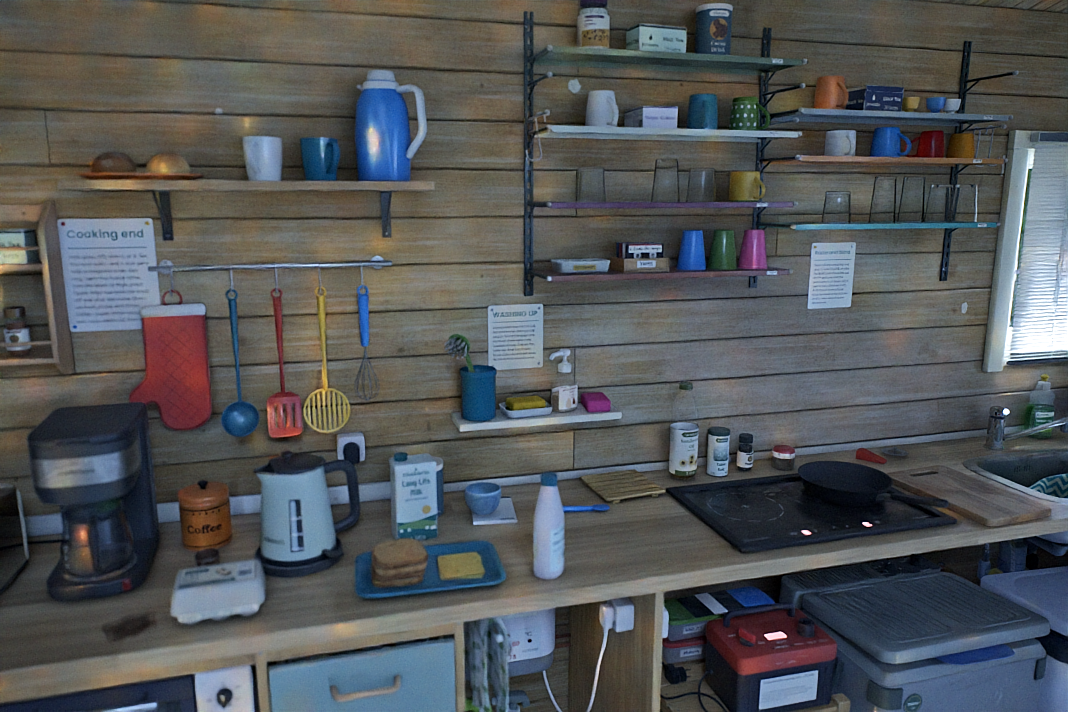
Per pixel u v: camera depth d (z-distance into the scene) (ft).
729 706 5.939
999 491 6.537
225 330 5.982
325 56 5.813
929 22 7.174
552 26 6.242
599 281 6.756
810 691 5.944
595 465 7.081
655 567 5.333
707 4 6.192
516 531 5.911
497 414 6.545
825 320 7.471
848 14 6.933
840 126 7.121
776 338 7.358
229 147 5.749
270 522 5.203
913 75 7.231
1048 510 6.164
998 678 6.233
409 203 6.185
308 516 5.215
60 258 5.552
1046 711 6.643
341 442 6.255
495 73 6.187
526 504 6.432
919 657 5.939
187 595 4.531
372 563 5.191
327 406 6.330
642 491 6.558
